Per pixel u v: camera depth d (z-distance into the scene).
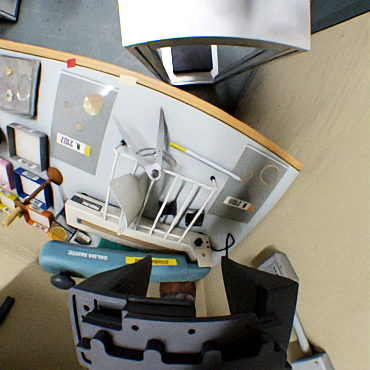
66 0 0.513
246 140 0.320
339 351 0.116
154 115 0.285
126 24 0.162
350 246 0.194
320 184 0.308
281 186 0.390
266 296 0.058
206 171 0.356
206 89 1.001
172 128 0.301
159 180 0.363
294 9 0.142
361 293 0.138
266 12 0.152
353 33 0.218
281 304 0.056
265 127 0.617
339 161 0.268
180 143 0.319
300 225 0.329
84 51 0.764
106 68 0.226
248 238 0.497
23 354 0.154
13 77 0.188
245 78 0.955
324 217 0.273
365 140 0.209
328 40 0.313
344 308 0.151
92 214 0.330
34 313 0.244
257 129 0.676
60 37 0.662
